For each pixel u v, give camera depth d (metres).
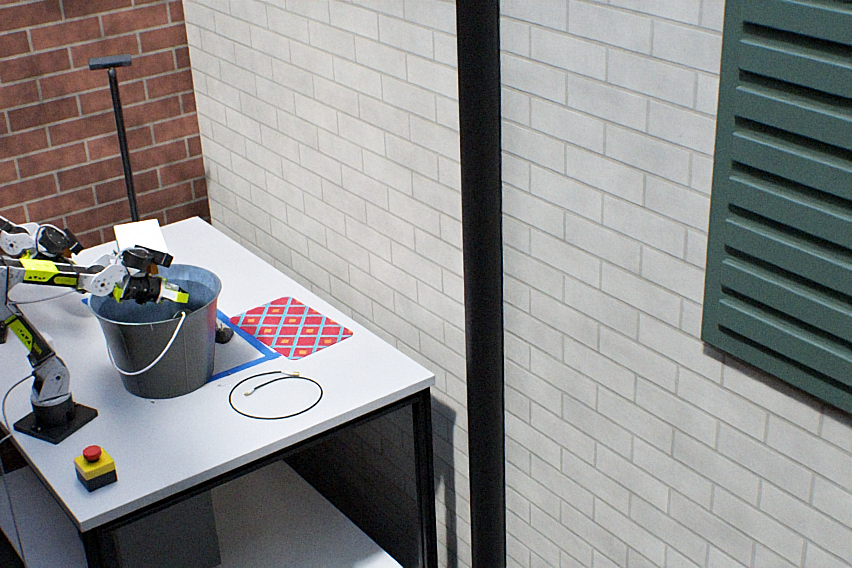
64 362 3.145
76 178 3.810
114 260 2.820
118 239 3.286
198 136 4.011
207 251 3.718
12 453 4.018
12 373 3.107
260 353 3.138
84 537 2.596
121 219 3.952
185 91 3.926
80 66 3.690
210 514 3.340
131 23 3.738
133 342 2.856
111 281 2.775
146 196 3.976
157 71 3.844
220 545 3.502
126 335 2.849
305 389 2.968
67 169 3.782
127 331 2.838
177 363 2.906
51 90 3.663
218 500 3.695
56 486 2.655
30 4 3.536
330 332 3.214
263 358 3.113
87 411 2.896
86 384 3.040
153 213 4.013
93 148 3.808
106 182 3.875
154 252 2.852
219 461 2.711
